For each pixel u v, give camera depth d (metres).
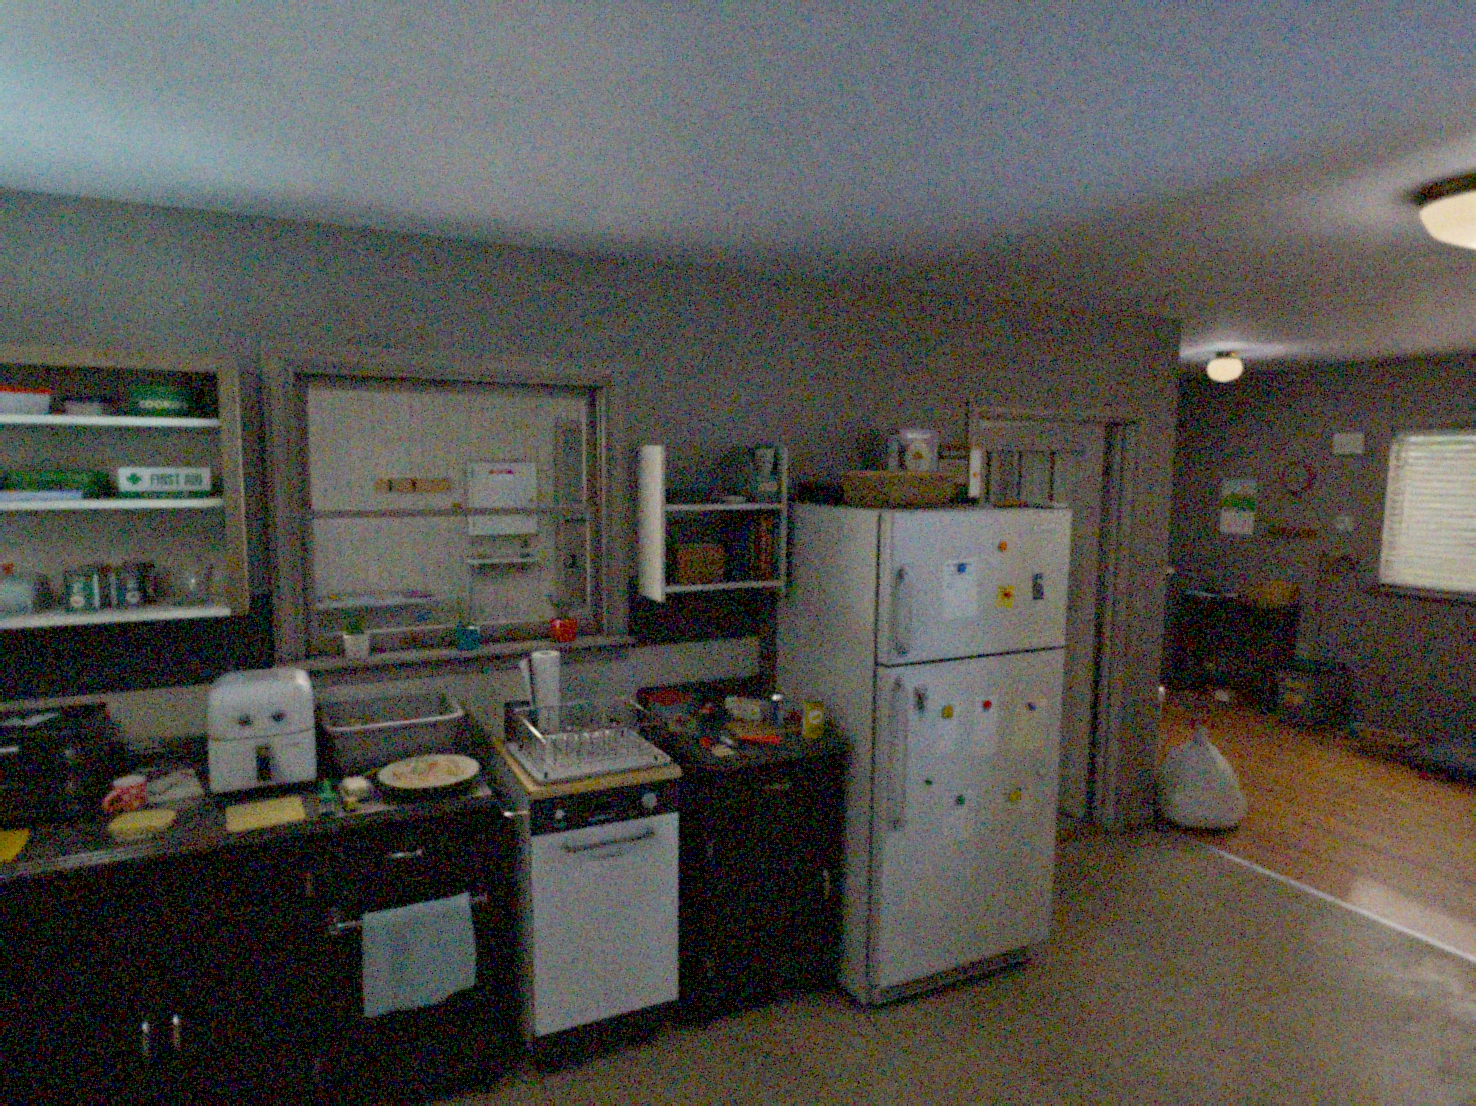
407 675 3.026
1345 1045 2.962
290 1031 2.407
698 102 1.810
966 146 2.048
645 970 2.815
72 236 2.524
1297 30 1.482
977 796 3.133
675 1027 3.019
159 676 2.722
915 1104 2.670
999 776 3.169
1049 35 1.509
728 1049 2.909
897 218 2.667
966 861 3.141
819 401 3.629
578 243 3.024
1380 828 4.729
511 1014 3.079
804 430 3.612
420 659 2.986
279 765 2.546
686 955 3.097
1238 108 1.811
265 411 2.762
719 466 3.464
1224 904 3.898
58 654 2.607
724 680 3.552
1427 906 3.900
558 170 2.251
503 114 1.885
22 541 2.536
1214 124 1.899
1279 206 2.501
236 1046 2.352
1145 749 4.689
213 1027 2.324
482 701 3.156
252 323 2.736
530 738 2.867
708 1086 2.737
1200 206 2.509
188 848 2.236
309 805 2.464
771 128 1.949
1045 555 3.159
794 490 3.620
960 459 3.495
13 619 2.332
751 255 3.177
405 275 2.910
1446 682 6.032
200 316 2.676
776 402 3.544
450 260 2.965
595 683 3.332
